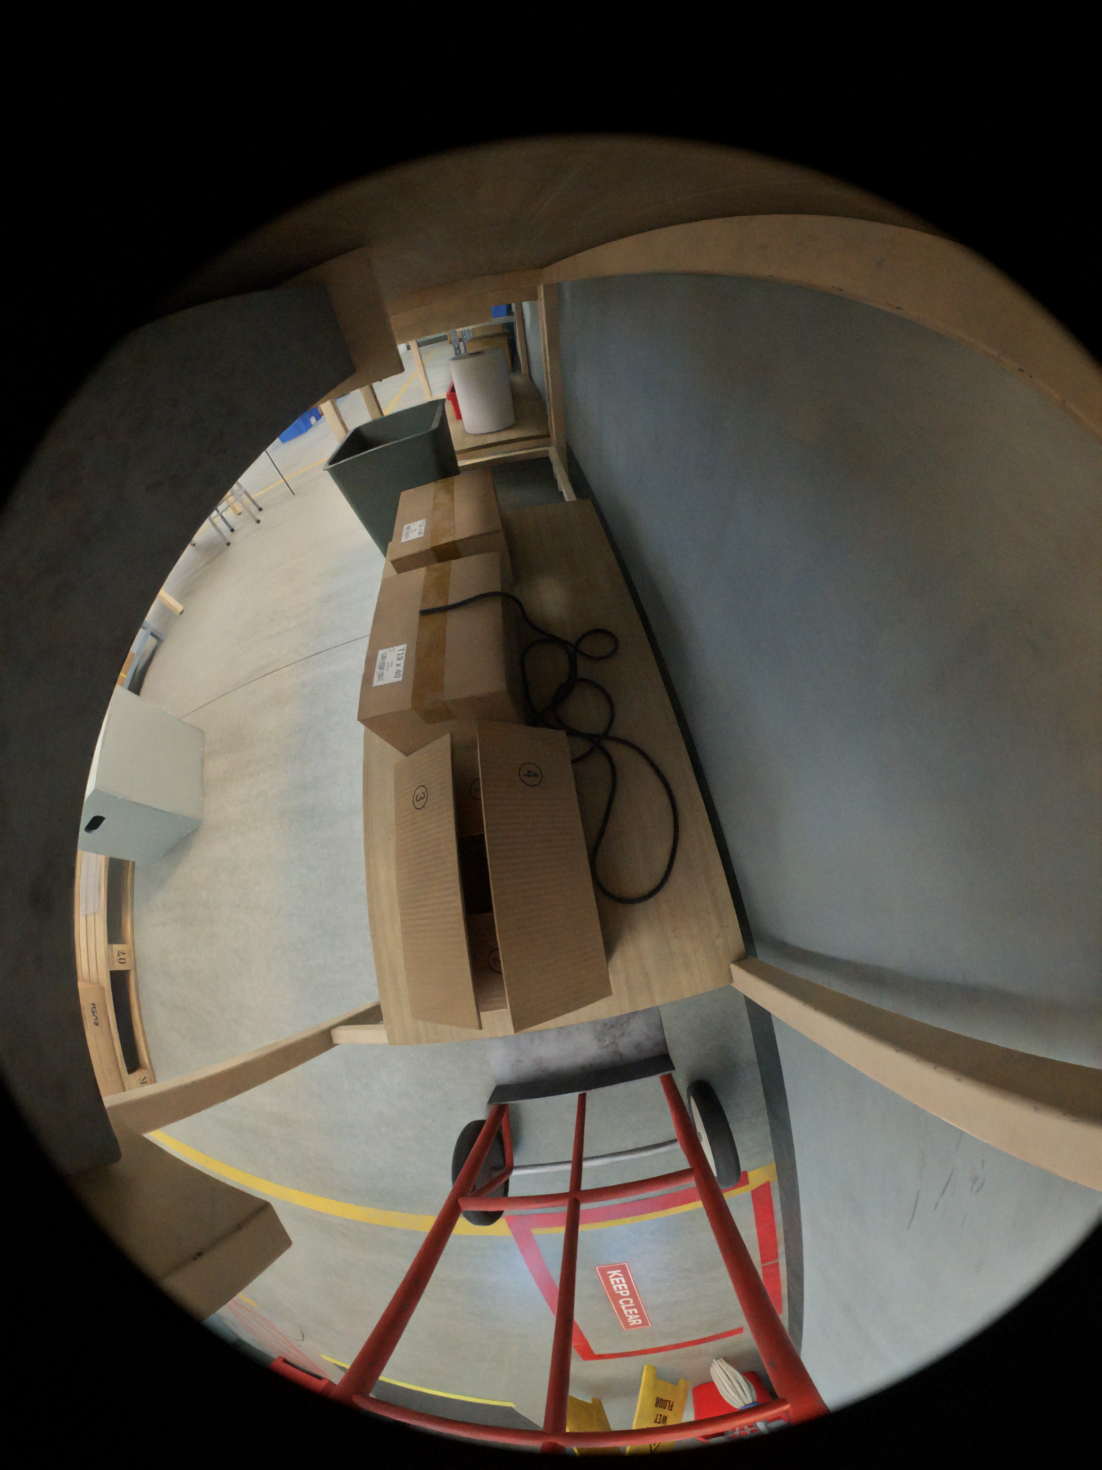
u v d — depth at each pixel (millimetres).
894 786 216
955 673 147
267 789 729
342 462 510
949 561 125
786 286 90
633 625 611
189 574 1133
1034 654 95
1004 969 126
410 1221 424
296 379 77
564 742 384
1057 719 90
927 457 105
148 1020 502
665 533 501
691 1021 588
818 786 308
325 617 903
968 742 149
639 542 634
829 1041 219
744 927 552
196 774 718
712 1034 579
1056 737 93
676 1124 371
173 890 637
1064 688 83
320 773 741
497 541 534
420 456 576
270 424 73
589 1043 573
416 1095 535
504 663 421
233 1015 553
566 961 295
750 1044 570
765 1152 492
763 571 303
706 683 513
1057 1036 78
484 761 317
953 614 136
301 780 736
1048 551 67
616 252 134
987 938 142
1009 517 79
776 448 214
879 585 182
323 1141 476
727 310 153
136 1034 462
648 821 502
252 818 706
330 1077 532
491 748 326
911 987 208
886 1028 173
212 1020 540
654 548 567
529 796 333
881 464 136
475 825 363
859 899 271
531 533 703
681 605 527
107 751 409
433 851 319
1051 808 100
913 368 73
